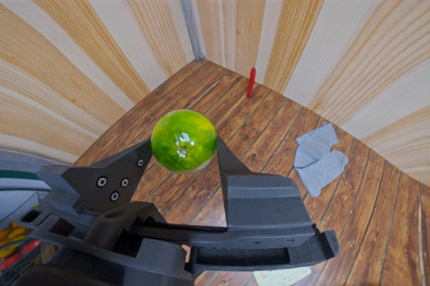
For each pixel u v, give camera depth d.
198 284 0.257
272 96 0.482
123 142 0.452
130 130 0.473
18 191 0.584
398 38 0.165
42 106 0.274
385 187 0.297
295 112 0.442
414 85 0.187
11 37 0.185
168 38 0.468
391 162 0.322
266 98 0.480
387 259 0.226
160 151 0.099
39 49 0.216
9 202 0.577
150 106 0.516
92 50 0.307
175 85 0.557
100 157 0.433
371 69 0.227
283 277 0.232
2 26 0.176
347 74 0.277
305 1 0.225
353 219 0.279
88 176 0.065
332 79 0.315
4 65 0.194
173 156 0.099
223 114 0.465
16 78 0.211
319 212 0.302
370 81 0.245
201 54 0.602
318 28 0.251
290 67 0.378
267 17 0.308
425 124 0.209
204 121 0.111
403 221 0.253
